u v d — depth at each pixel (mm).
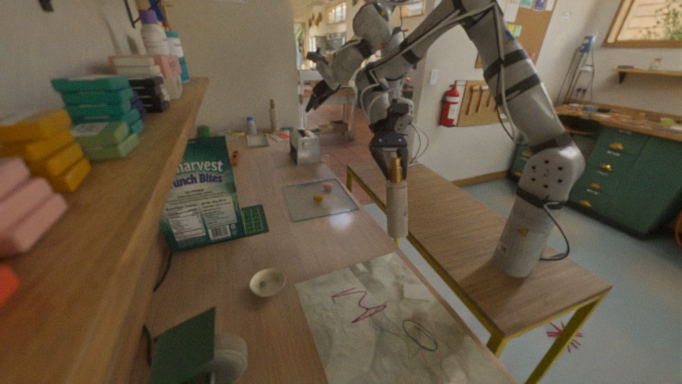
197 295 601
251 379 451
